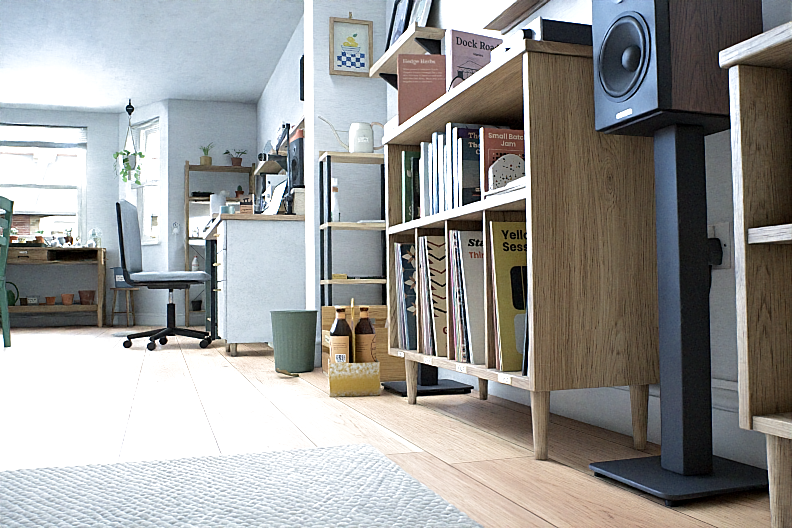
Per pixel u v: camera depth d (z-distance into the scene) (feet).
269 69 21.889
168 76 22.393
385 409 6.674
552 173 4.459
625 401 5.329
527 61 4.439
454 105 5.728
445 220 5.826
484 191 5.441
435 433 5.512
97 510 3.516
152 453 4.915
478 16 7.912
